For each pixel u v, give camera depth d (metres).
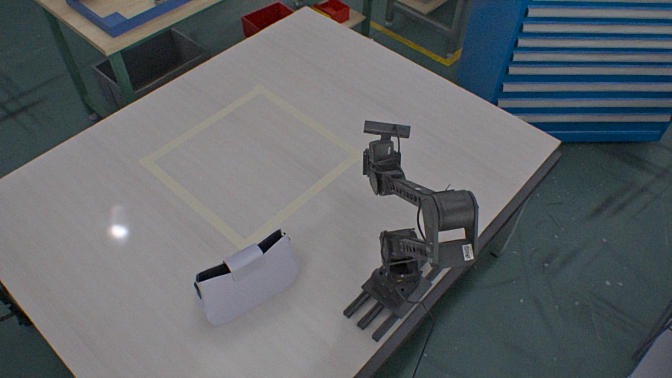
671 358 2.008
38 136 2.748
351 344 1.322
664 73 2.422
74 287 1.401
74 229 1.521
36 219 1.540
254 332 1.335
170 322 1.345
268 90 1.943
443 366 2.015
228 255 1.480
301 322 1.356
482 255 2.347
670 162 2.754
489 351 2.058
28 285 1.400
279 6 3.408
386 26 3.488
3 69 3.102
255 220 1.561
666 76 2.462
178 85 1.949
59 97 2.951
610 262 2.340
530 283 2.261
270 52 2.094
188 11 2.155
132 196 1.606
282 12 3.418
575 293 2.234
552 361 2.037
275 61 2.057
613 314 2.174
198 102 1.891
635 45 2.294
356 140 1.788
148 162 1.697
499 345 2.075
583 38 2.272
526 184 1.686
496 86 2.461
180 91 1.927
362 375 1.275
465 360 2.033
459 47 3.359
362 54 2.102
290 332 1.338
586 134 2.738
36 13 3.494
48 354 1.997
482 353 2.053
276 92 1.937
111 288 1.402
